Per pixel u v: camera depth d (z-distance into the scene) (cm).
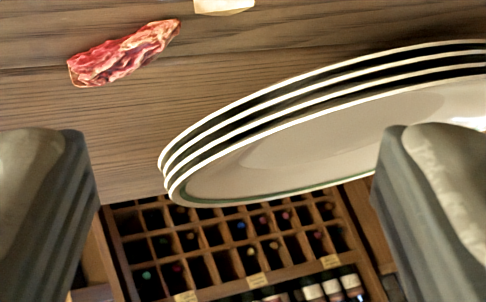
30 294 5.6
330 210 259.1
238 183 30.1
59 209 6.5
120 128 24.1
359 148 31.5
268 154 27.3
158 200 232.0
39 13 14.5
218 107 24.8
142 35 16.1
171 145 23.2
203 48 18.9
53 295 6.5
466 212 6.0
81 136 7.5
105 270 196.2
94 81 16.8
